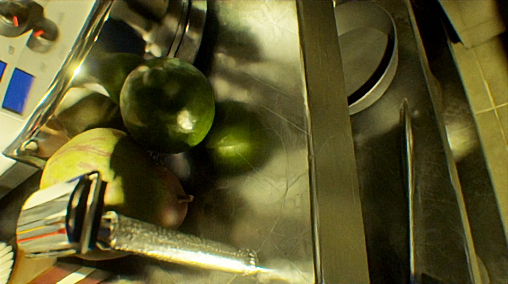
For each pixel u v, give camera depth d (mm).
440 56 904
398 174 504
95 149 202
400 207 486
